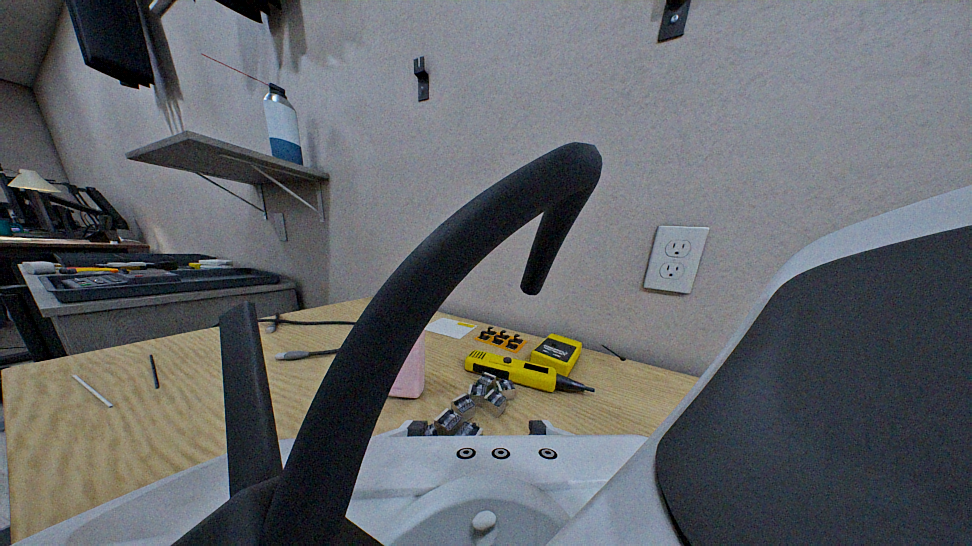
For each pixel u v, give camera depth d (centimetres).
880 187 25.6
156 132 119.3
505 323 50.4
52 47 173.4
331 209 69.5
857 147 25.8
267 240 91.1
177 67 94.5
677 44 30.3
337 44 55.6
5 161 238.0
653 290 36.9
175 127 107.7
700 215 32.6
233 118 83.6
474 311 53.5
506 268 47.7
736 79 28.6
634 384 31.2
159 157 59.3
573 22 34.6
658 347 38.3
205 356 29.4
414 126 50.7
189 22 83.2
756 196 29.8
